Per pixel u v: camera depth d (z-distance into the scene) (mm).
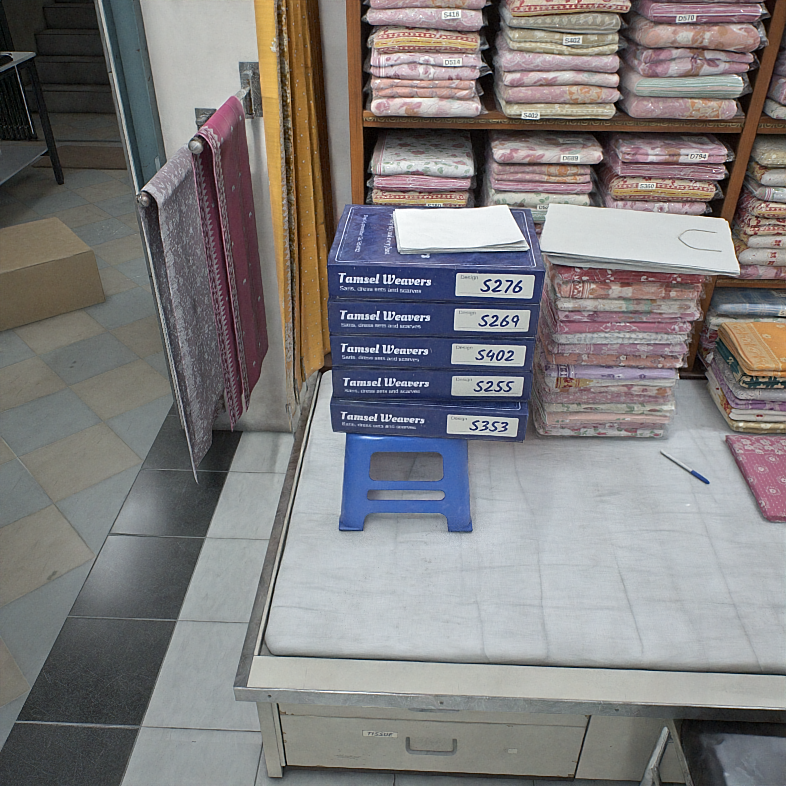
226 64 1996
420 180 1800
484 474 1738
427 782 1651
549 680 1317
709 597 1448
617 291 1621
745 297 1994
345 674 1325
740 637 1369
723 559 1529
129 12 1930
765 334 1877
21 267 3198
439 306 1336
